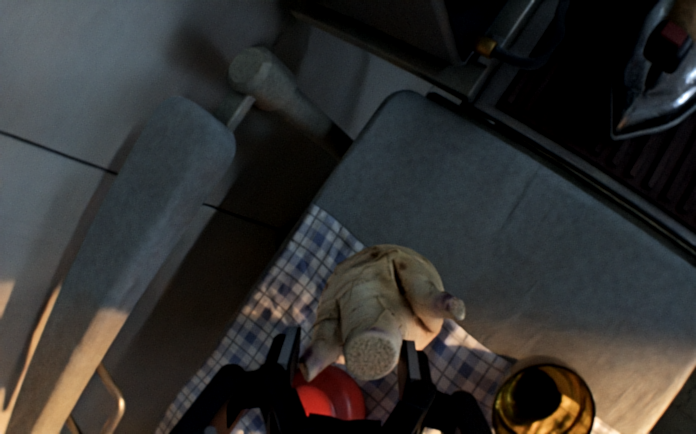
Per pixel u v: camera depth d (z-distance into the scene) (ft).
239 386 0.625
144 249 1.272
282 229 2.522
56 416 1.372
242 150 2.287
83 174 1.616
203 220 2.362
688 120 1.185
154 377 2.840
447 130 1.450
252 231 2.784
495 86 1.494
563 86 1.370
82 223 1.737
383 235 1.465
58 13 1.187
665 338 1.064
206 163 1.250
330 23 1.750
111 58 1.437
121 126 1.639
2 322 1.625
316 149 2.805
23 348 1.792
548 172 1.307
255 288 1.607
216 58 1.811
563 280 1.218
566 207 1.255
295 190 2.893
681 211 1.160
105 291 1.294
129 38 1.446
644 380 1.064
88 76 1.405
